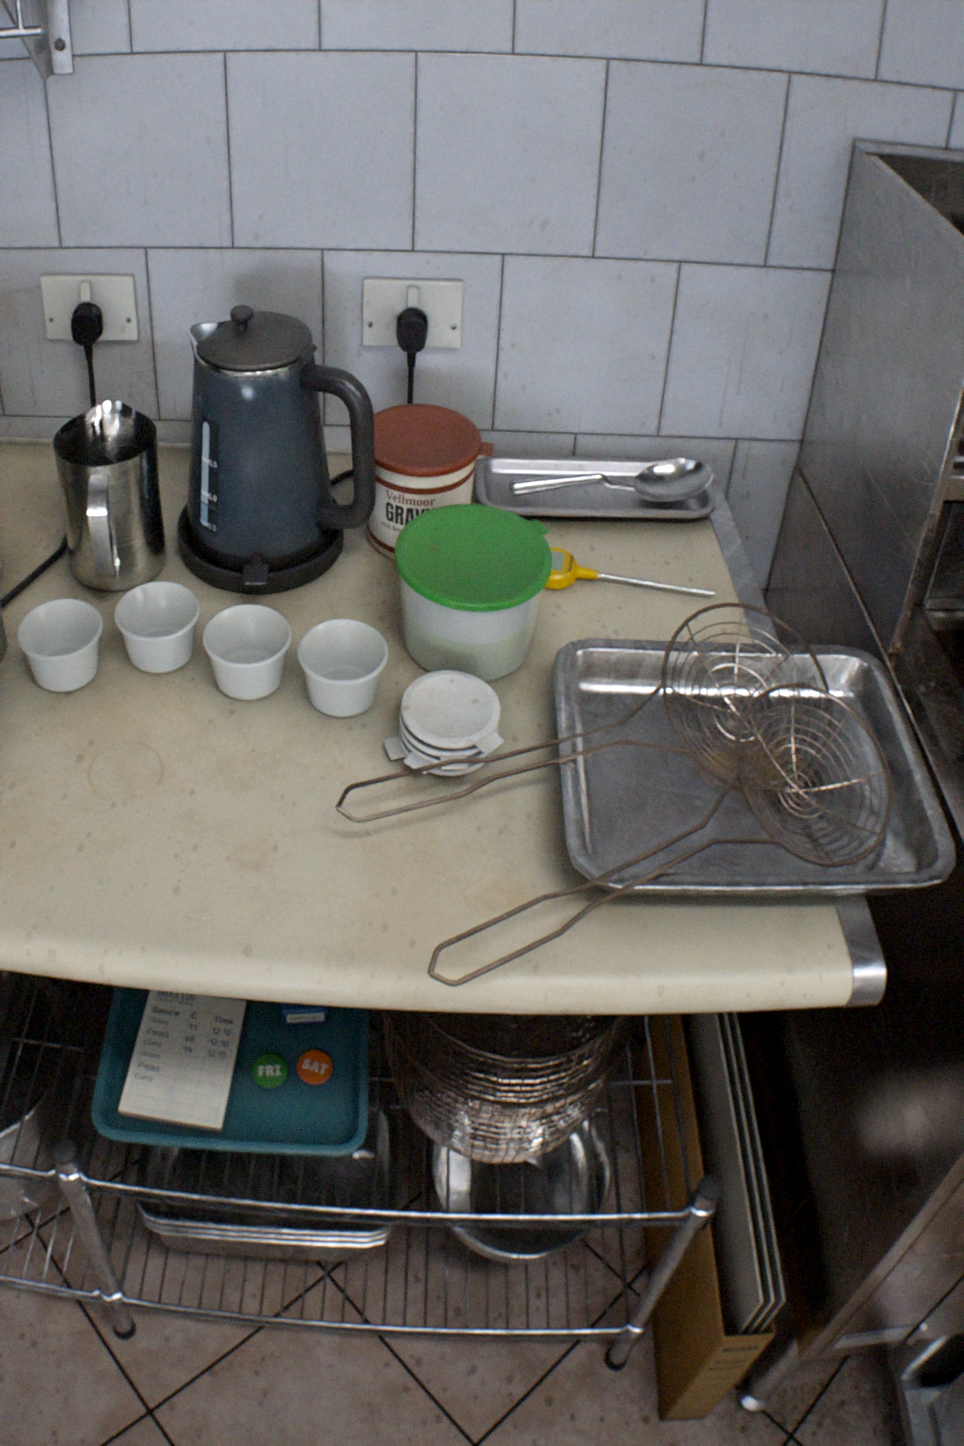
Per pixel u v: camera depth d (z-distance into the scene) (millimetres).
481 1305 1277
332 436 1327
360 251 1217
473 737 889
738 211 1141
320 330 1266
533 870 821
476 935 775
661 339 1221
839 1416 1073
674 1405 1078
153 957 772
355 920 792
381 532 1147
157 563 1139
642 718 945
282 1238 1152
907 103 1058
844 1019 974
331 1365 1221
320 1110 1086
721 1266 1069
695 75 1081
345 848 849
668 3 1051
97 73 1155
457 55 1105
